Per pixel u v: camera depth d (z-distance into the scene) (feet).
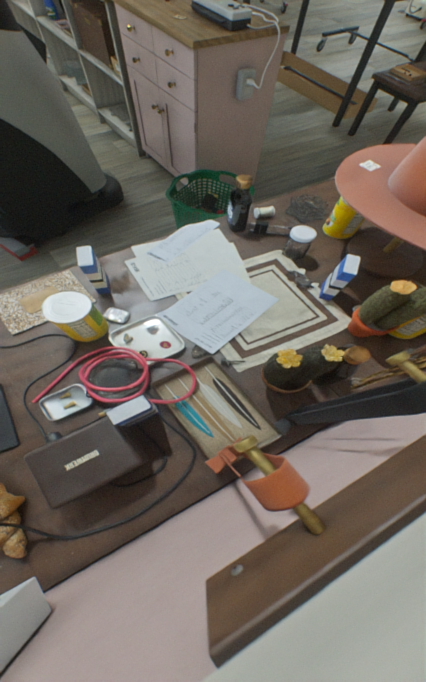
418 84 6.663
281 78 9.260
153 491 1.469
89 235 6.116
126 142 7.604
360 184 1.702
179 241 2.219
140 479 1.491
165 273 2.076
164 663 0.467
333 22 11.722
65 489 1.248
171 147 6.082
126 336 1.784
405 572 0.316
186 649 0.472
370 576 0.336
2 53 3.465
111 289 2.003
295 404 1.698
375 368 1.821
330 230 2.266
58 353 1.778
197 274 2.082
